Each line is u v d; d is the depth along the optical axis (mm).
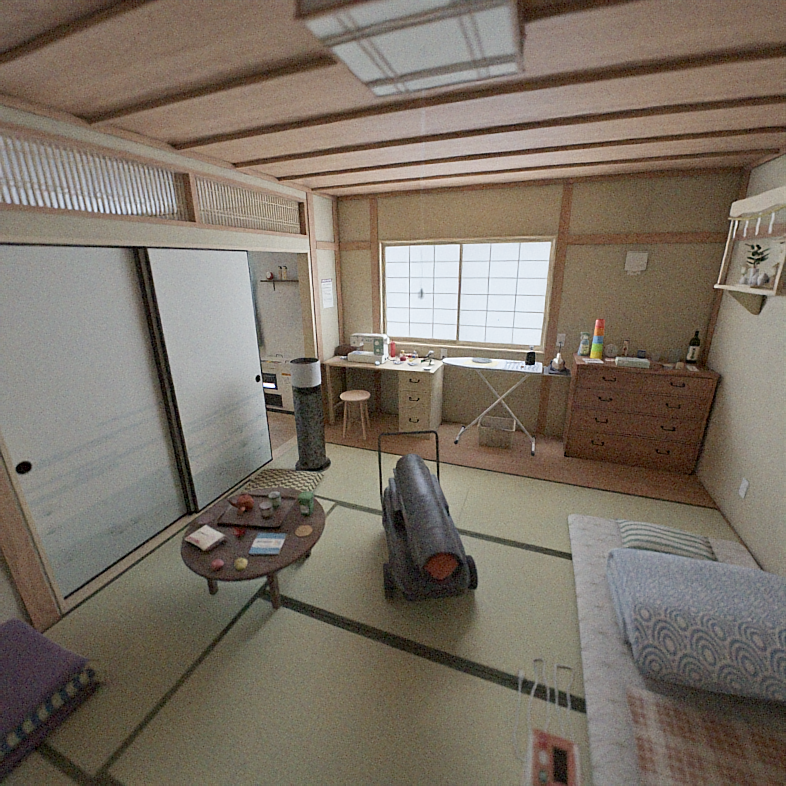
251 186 2824
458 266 3804
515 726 1410
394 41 1011
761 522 2173
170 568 2201
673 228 3024
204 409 2663
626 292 3276
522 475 3147
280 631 1812
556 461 3362
